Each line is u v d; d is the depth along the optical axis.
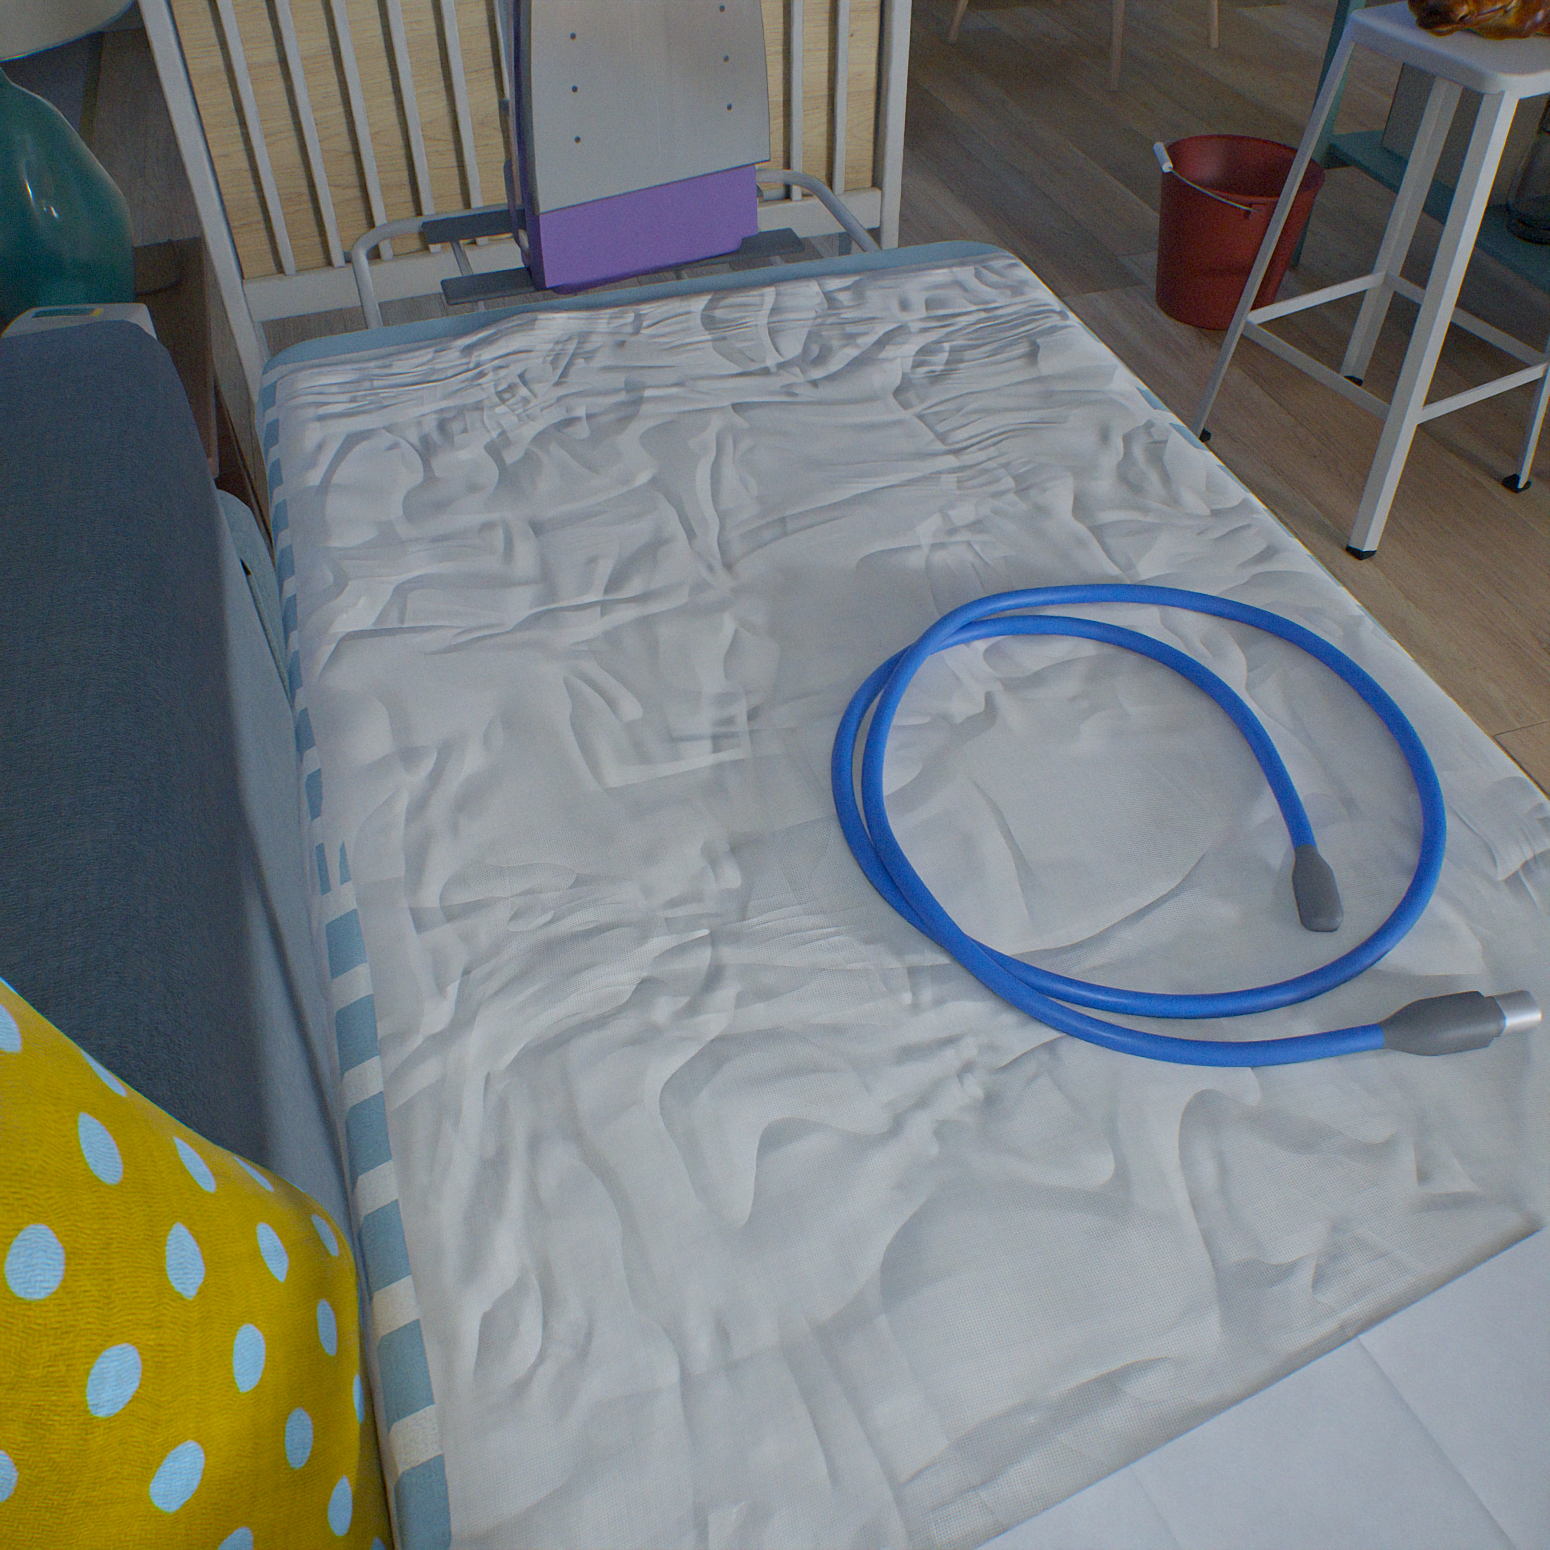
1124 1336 0.293
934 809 0.401
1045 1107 0.332
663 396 0.562
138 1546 0.217
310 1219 0.290
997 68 3.393
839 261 0.650
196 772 0.614
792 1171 0.321
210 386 1.202
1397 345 2.414
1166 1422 0.280
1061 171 2.940
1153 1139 0.326
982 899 0.378
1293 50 3.521
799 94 2.004
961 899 0.378
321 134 1.856
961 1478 0.273
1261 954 0.364
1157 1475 0.272
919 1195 0.317
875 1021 0.350
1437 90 1.911
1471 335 2.444
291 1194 0.293
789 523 0.500
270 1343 0.248
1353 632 0.454
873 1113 0.332
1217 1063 0.336
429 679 0.441
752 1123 0.330
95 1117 0.215
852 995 0.356
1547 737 1.715
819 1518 0.268
